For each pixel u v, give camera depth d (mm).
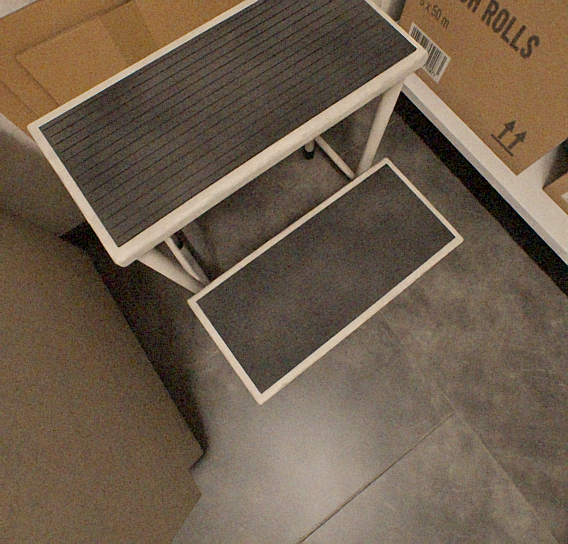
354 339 679
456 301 699
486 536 593
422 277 711
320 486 612
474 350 674
